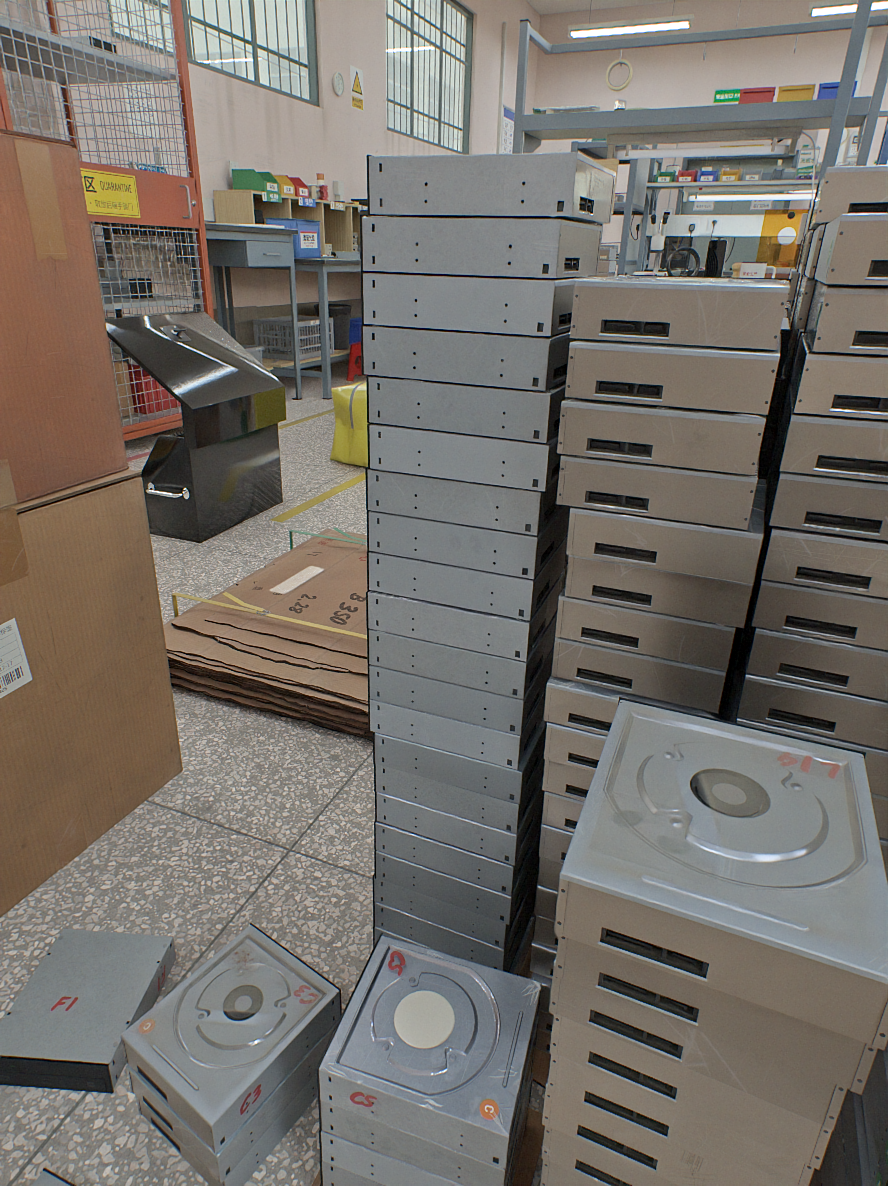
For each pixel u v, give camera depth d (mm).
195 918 1060
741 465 542
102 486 1170
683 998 376
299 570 1924
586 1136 488
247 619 1663
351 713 1433
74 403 1024
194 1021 792
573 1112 483
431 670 758
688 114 2560
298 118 5221
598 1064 444
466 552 697
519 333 603
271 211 4820
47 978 927
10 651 986
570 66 9188
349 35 5610
